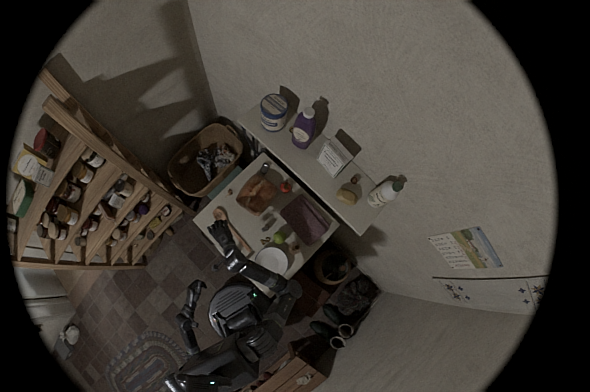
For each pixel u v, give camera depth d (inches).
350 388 50.21
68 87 25.41
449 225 29.70
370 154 33.85
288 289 43.10
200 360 31.34
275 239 51.97
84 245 45.84
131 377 70.69
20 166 19.74
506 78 10.26
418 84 18.69
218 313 71.76
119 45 28.67
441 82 16.36
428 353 39.50
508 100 11.42
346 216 37.05
